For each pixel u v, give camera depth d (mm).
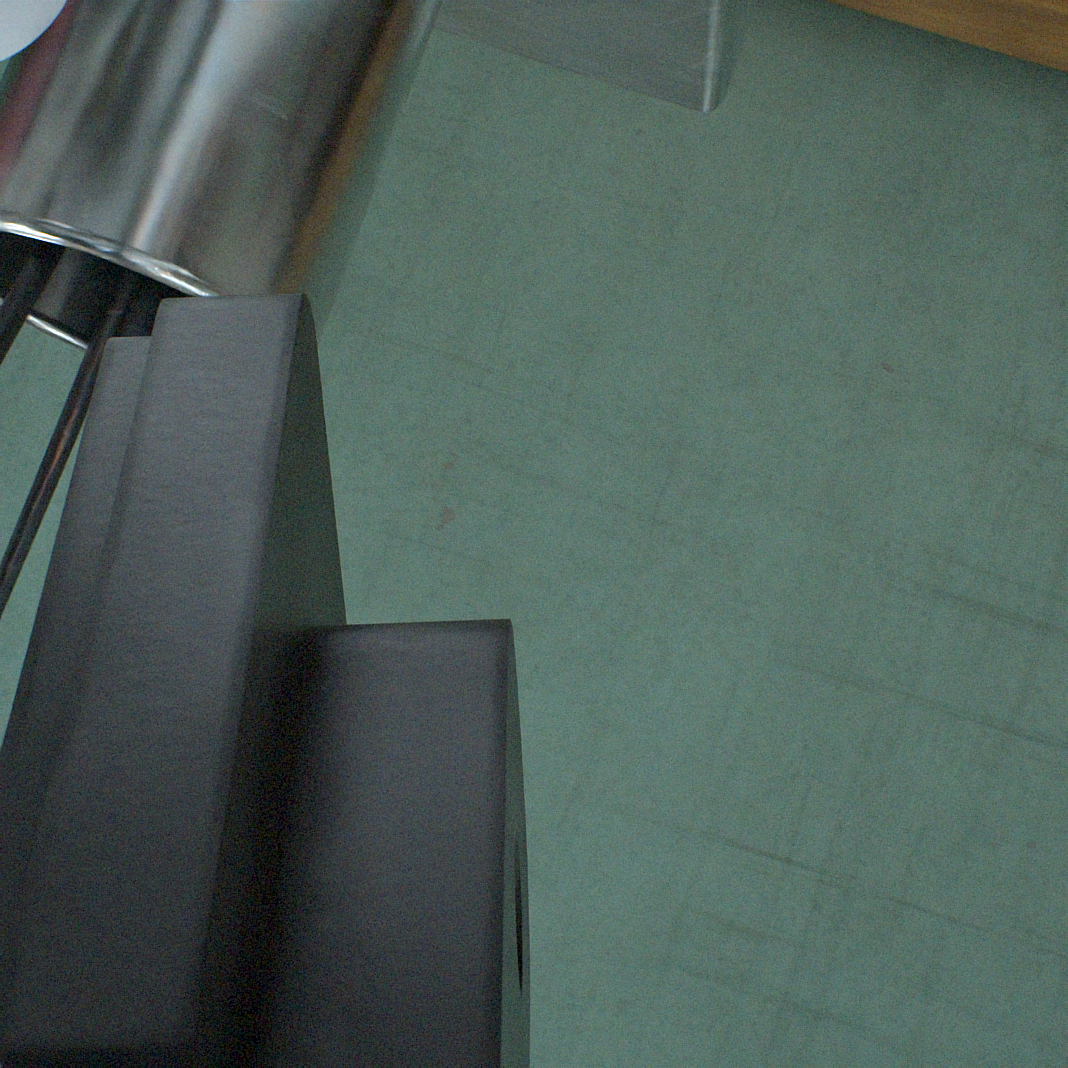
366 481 1281
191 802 75
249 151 577
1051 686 1249
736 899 1229
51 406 1295
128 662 80
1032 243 1300
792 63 1325
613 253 1305
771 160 1314
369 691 92
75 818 75
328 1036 79
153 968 70
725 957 1223
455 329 1298
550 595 1266
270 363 94
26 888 73
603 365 1292
